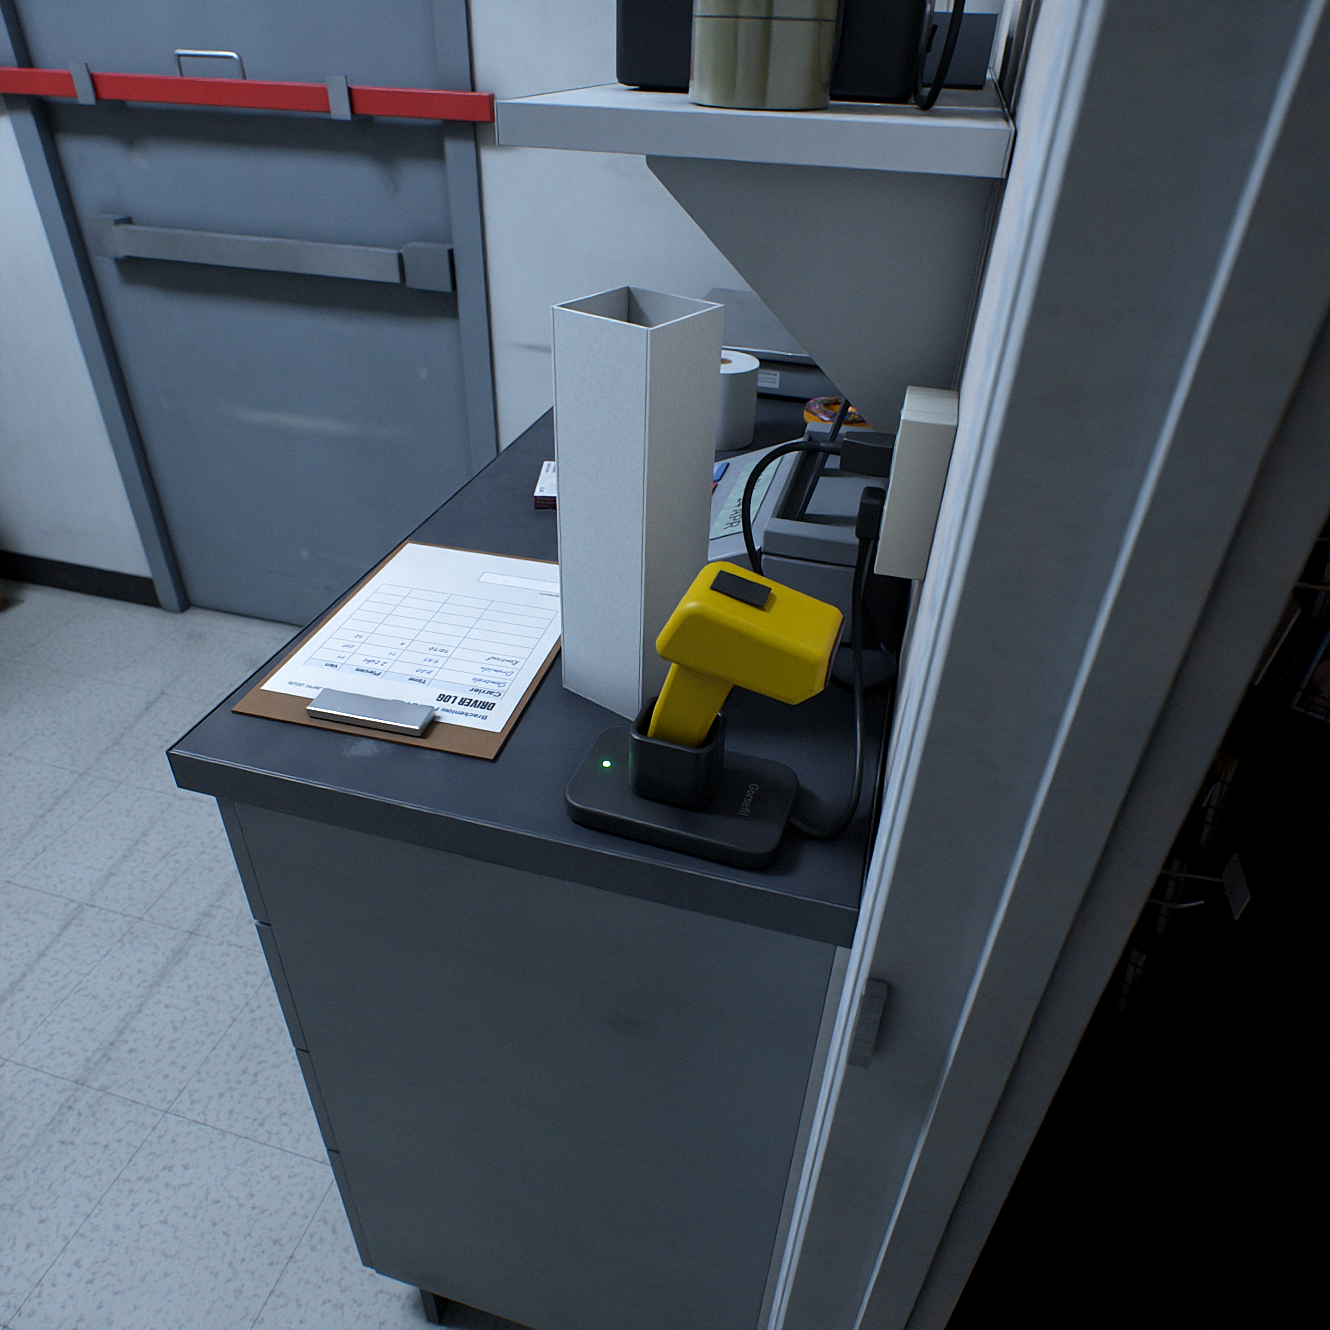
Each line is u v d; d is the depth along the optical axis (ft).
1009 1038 1.514
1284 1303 4.235
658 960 2.315
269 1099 4.895
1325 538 1.891
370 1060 2.980
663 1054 2.523
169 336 7.299
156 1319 4.064
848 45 2.246
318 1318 4.084
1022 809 1.316
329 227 6.466
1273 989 5.632
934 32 2.596
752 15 1.912
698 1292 3.219
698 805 2.174
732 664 1.900
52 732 7.294
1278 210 0.842
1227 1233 4.476
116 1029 5.204
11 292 7.373
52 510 8.537
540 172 5.804
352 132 6.078
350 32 5.758
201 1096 4.899
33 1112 4.804
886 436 2.212
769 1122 2.558
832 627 1.917
